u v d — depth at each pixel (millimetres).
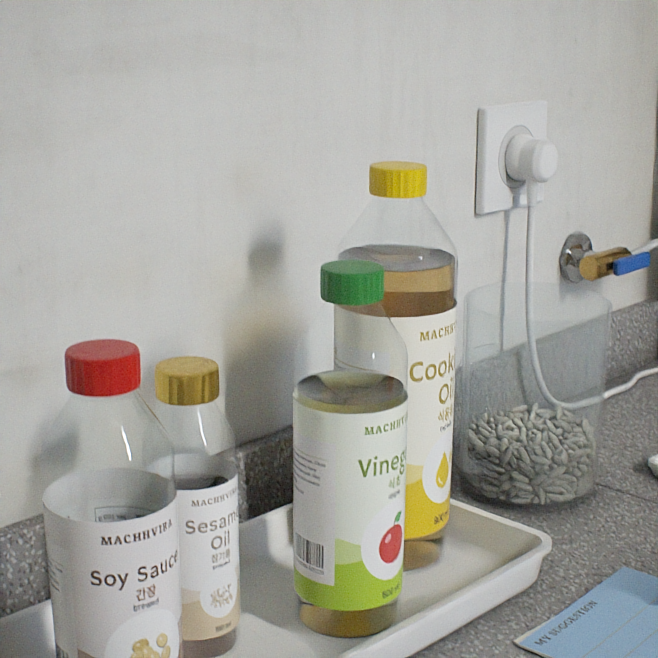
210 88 782
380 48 886
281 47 818
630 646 713
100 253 748
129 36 730
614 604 761
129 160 749
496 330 1055
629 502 913
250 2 791
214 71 782
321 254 885
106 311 760
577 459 894
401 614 753
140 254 770
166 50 751
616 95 1120
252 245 836
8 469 730
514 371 1054
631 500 916
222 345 834
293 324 879
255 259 840
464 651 717
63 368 745
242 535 803
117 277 761
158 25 743
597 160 1117
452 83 950
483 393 1028
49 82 697
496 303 1047
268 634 729
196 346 818
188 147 780
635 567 815
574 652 708
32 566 733
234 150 807
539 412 964
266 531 818
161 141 763
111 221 749
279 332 870
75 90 711
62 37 697
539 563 784
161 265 783
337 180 881
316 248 880
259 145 822
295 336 883
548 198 1072
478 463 912
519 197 1026
